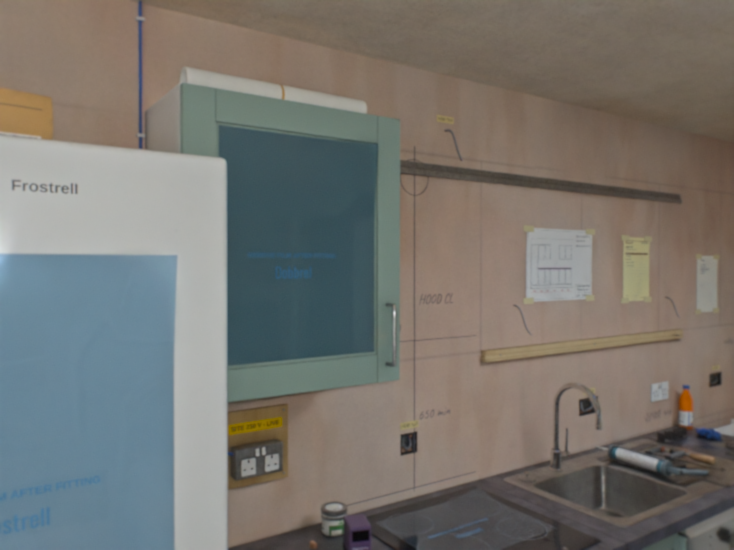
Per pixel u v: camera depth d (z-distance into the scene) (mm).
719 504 2046
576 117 2566
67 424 874
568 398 2560
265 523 1782
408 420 2078
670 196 2973
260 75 1756
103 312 900
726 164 3290
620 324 2762
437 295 2144
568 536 1776
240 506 1738
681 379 3061
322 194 1514
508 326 2349
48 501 862
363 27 1723
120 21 1539
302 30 1746
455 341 2195
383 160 1613
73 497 880
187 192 969
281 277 1454
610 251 2712
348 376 1560
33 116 993
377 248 1607
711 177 3202
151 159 937
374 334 1610
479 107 2248
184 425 971
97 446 897
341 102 1611
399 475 2059
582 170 2593
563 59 1990
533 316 2430
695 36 1789
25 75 1422
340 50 1906
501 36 1790
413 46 1872
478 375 2262
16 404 838
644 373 2875
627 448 2641
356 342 1577
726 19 1665
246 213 1401
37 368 852
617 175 2735
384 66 2003
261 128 1421
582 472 2378
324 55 1874
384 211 1617
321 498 1888
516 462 2385
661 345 2954
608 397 2718
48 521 862
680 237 3039
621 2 1558
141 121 1555
